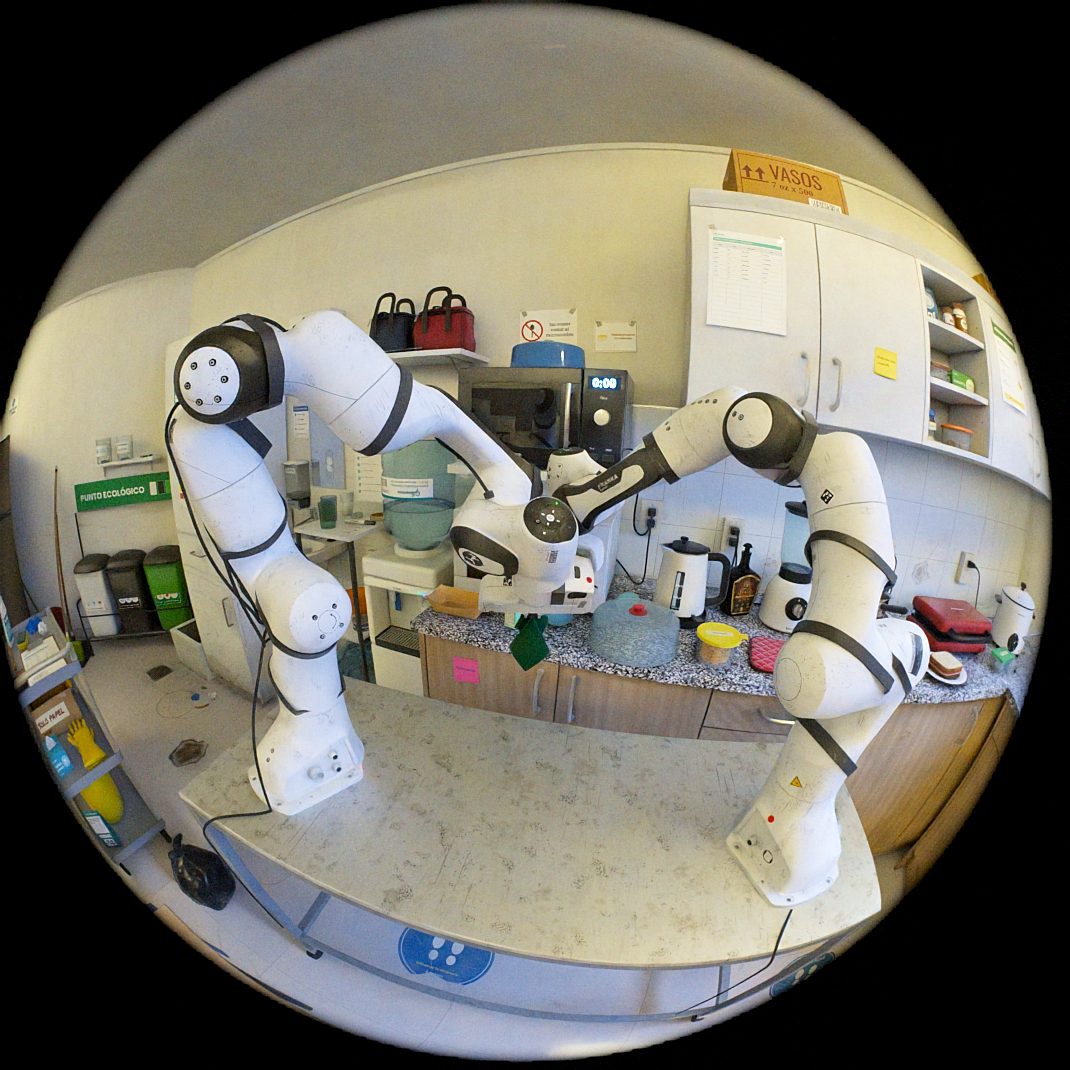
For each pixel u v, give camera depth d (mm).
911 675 347
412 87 763
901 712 750
